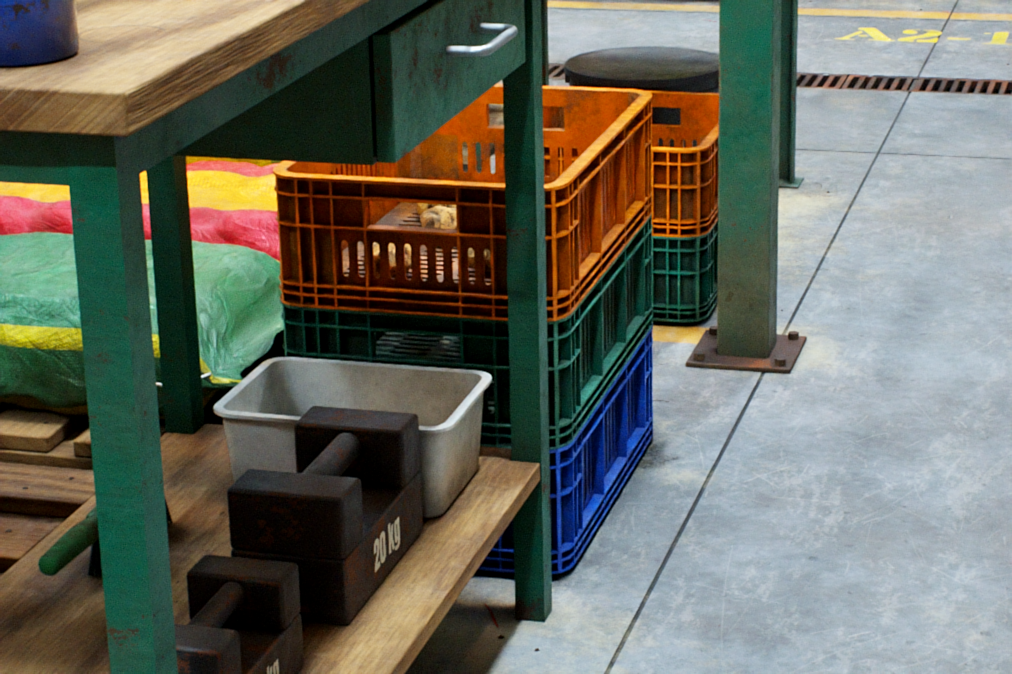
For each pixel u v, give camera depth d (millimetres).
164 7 1742
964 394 3390
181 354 2720
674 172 3642
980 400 3365
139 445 1575
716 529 2946
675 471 3134
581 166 2739
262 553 2245
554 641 2655
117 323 1547
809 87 5323
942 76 5398
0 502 2732
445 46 2176
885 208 4343
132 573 1607
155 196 2664
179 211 2669
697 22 6074
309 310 2790
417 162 3218
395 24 2060
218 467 2644
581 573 2829
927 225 4229
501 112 4541
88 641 2227
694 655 2613
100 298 1545
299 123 2067
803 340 3611
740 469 3135
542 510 2658
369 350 2771
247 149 2089
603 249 2873
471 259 2848
